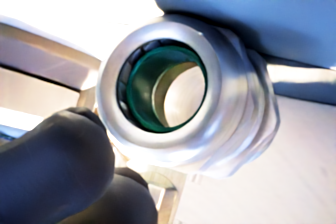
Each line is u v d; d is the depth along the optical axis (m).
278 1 0.083
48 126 0.074
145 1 0.109
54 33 0.202
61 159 0.072
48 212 0.074
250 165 0.186
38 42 0.223
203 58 0.104
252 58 0.122
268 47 0.118
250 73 0.110
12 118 0.237
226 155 0.113
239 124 0.106
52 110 0.247
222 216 0.188
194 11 0.105
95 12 0.136
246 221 0.182
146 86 0.116
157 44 0.111
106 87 0.109
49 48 0.226
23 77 0.233
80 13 0.144
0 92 0.229
